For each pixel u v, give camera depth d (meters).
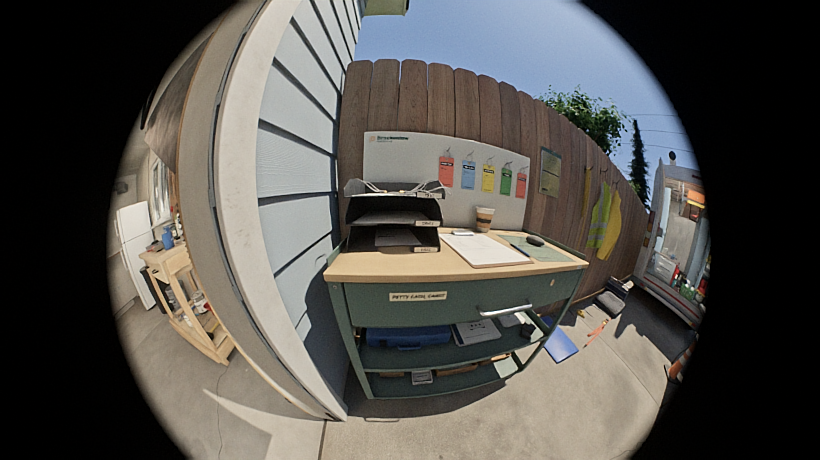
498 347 0.549
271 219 0.295
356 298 0.339
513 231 0.789
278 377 0.305
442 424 0.523
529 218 0.840
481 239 0.576
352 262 0.361
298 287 0.416
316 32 0.154
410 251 0.435
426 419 0.556
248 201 0.194
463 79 0.520
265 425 0.316
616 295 1.047
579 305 1.248
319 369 0.459
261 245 0.240
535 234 0.705
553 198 0.800
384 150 0.622
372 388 0.631
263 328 0.222
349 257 0.387
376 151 0.620
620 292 0.983
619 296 0.982
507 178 0.696
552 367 0.697
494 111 0.596
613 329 0.728
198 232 0.137
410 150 0.631
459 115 0.609
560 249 0.528
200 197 0.118
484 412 0.552
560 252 0.488
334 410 0.430
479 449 0.356
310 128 0.383
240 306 0.200
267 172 0.251
